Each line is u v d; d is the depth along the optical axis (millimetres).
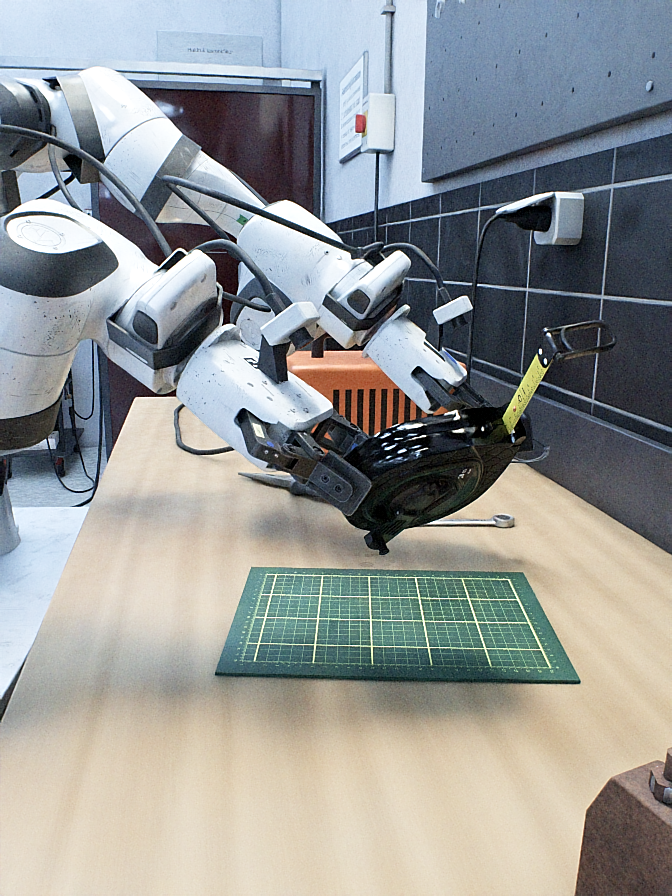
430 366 771
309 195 3237
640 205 945
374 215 2189
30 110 828
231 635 671
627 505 966
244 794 474
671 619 717
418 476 544
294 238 794
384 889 402
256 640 663
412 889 402
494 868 417
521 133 1230
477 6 1392
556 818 455
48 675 606
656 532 904
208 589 772
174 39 4134
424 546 897
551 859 423
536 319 1253
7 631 882
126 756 509
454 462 542
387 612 720
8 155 842
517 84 1237
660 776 332
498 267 1402
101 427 4243
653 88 870
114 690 587
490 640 668
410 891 400
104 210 3100
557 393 1188
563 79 1082
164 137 846
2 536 1113
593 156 1052
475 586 780
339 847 431
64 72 4422
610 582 800
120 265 571
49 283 493
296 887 402
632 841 336
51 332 512
